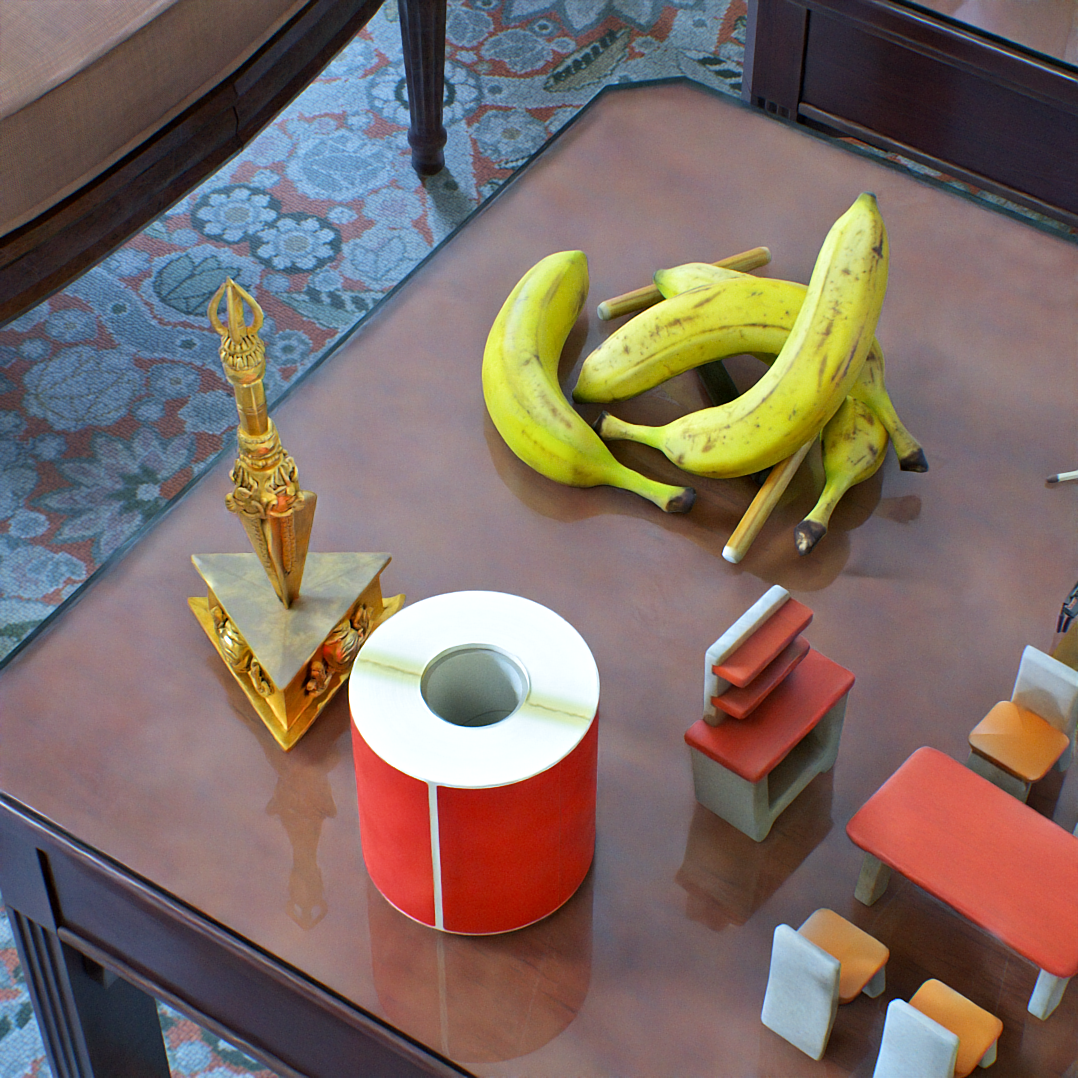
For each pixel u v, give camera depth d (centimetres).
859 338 117.8
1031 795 112.0
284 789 112.1
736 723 106.9
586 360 125.8
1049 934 100.3
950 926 107.5
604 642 117.7
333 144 209.1
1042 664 107.9
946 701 115.5
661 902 108.2
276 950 106.6
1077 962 99.4
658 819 111.1
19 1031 153.6
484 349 130.6
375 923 107.5
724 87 214.2
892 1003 96.6
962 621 118.6
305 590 114.1
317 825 110.8
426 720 100.7
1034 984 105.6
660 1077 102.6
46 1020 128.8
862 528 122.5
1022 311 132.7
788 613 106.0
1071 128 149.6
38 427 187.4
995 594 119.7
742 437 119.4
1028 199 154.5
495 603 104.8
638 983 105.6
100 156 157.4
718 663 103.9
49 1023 129.0
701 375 127.3
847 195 138.7
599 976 105.8
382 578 120.3
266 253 200.2
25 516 181.5
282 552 110.5
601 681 116.2
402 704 101.3
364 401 128.1
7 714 114.8
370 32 219.1
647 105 143.8
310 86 214.1
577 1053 103.4
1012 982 105.7
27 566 178.4
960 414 127.6
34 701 115.3
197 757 113.2
